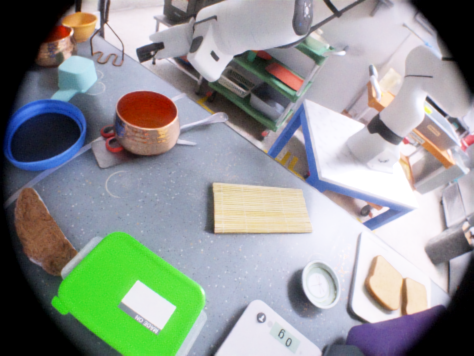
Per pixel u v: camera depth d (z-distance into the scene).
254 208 0.474
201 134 0.554
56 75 0.486
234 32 0.308
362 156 0.701
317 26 0.382
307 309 0.395
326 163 0.627
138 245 0.288
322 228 0.525
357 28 1.542
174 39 0.352
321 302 0.399
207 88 2.227
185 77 2.201
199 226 0.413
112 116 0.482
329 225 0.539
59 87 0.467
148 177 0.432
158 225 0.386
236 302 0.359
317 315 0.395
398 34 1.416
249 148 0.591
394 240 1.974
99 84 0.523
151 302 0.255
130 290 0.254
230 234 0.428
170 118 0.499
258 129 2.147
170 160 0.474
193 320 0.260
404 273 0.527
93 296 0.234
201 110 0.608
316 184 0.617
